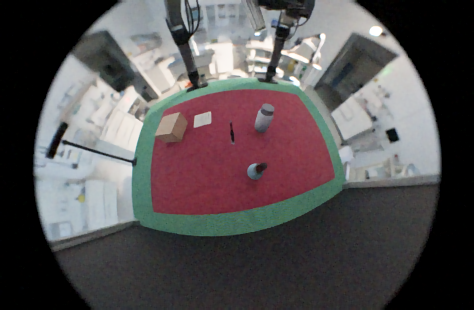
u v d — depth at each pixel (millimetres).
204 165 325
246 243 208
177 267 96
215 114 376
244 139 346
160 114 401
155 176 315
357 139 843
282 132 356
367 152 634
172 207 289
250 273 95
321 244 100
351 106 637
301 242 140
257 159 329
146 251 107
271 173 319
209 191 306
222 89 428
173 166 324
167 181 311
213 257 152
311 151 339
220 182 313
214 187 309
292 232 199
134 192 293
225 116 372
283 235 201
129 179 900
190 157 332
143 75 675
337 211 171
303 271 63
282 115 379
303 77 1520
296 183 310
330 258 55
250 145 341
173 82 1453
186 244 200
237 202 299
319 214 221
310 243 122
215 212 291
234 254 163
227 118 369
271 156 332
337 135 1225
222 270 108
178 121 292
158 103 437
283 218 283
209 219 285
